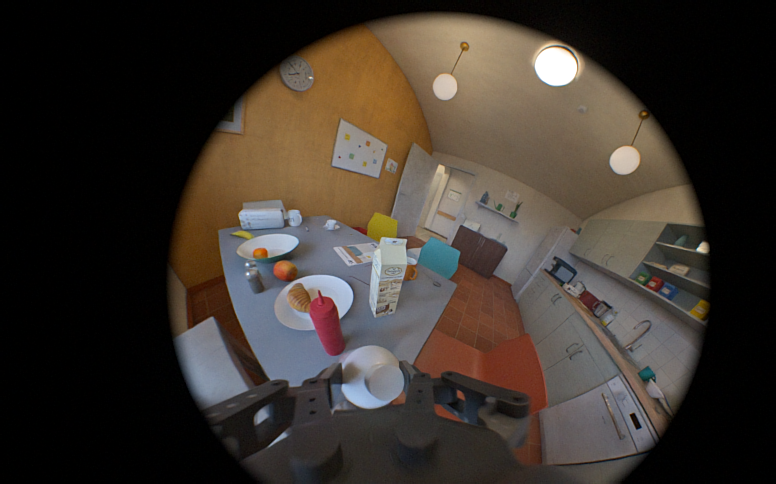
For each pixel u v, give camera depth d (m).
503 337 1.643
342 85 0.590
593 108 0.469
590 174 1.217
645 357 0.487
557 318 1.333
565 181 1.658
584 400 0.553
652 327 0.519
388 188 2.252
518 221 2.687
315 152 0.902
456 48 0.456
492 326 1.755
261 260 0.303
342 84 0.581
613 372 0.492
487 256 2.892
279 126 0.477
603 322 0.992
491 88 0.843
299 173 0.898
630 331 0.713
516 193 2.450
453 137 2.023
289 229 0.586
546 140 1.213
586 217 1.964
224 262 0.237
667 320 0.408
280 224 0.541
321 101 0.584
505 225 2.832
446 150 2.440
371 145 1.395
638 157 0.361
